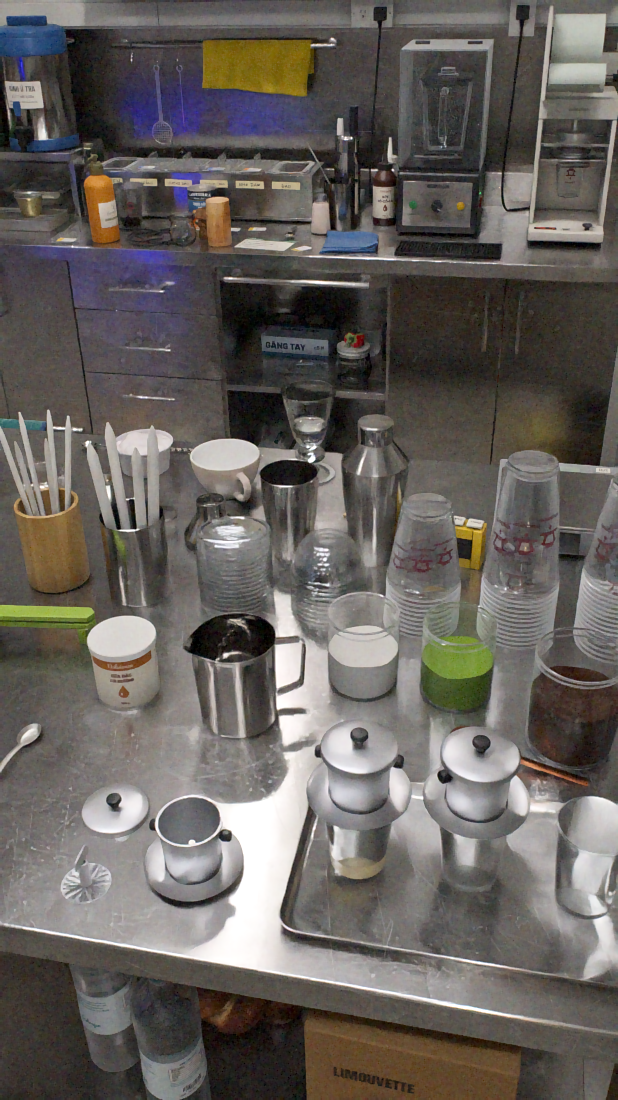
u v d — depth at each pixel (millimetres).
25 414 3175
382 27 2905
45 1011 1528
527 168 3043
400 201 2781
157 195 3019
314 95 3061
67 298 2933
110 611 1324
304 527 1395
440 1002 834
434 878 938
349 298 3358
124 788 1037
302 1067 1445
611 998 833
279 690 1150
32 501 1291
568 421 2809
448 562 1216
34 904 926
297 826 1000
